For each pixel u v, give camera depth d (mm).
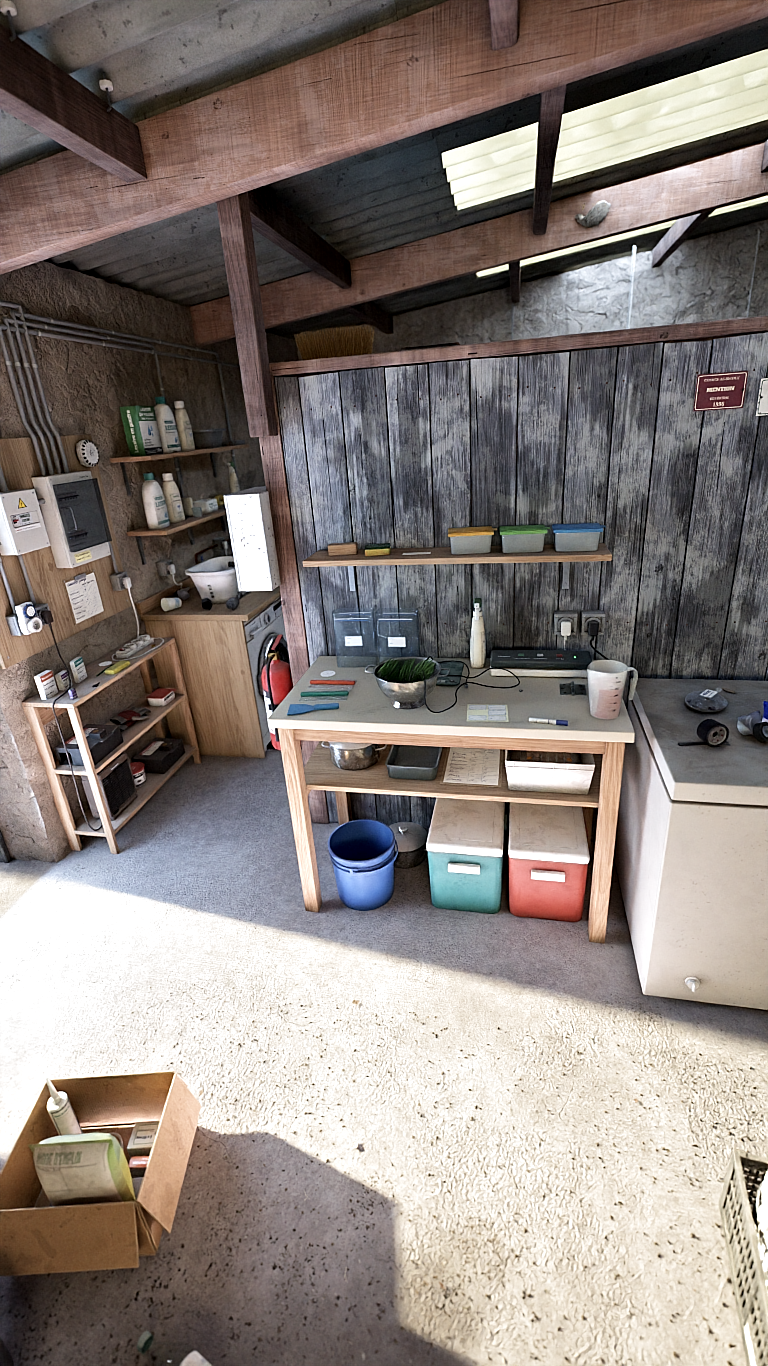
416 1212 1490
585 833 2281
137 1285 1397
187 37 1573
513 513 2212
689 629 2248
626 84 2232
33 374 2625
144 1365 1276
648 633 2286
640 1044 1844
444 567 2345
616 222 3243
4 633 2470
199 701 3533
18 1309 1372
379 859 2323
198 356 3963
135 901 2559
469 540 2133
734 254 4780
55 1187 1365
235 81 1750
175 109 1774
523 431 2098
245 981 2150
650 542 2157
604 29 1522
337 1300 1350
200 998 2097
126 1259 1357
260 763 3551
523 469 2147
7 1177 1454
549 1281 1356
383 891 2413
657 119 2631
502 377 2044
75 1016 2064
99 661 3020
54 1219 1358
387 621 2482
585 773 2043
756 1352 1173
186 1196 1554
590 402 2022
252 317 2039
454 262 3464
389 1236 1450
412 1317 1317
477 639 2308
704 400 1950
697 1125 1628
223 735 3596
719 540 2107
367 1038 1920
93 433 2998
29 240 2001
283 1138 1666
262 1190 1555
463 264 3459
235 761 3592
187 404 3844
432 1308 1328
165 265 3120
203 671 3444
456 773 2258
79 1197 1382
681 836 1704
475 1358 1253
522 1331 1286
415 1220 1476
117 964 2257
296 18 1541
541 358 2000
